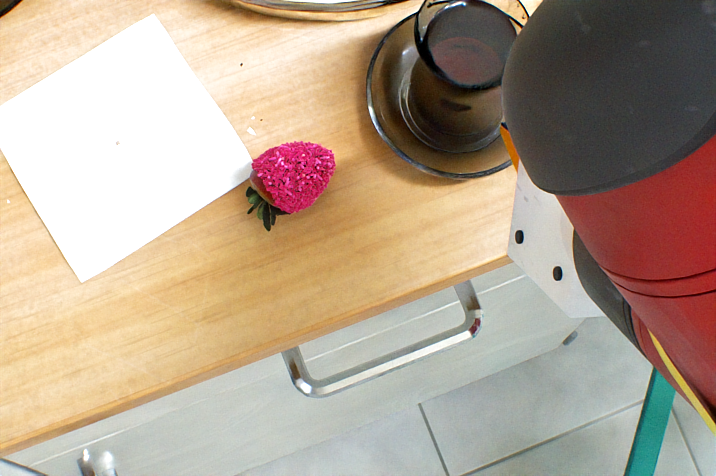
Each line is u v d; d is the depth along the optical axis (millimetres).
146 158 712
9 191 708
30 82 726
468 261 701
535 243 539
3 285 694
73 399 678
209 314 692
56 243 699
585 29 280
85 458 927
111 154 713
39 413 676
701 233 284
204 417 965
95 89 723
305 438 1367
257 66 730
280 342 690
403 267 700
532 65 300
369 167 714
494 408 1581
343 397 1164
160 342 687
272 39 734
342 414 1288
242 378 867
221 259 700
